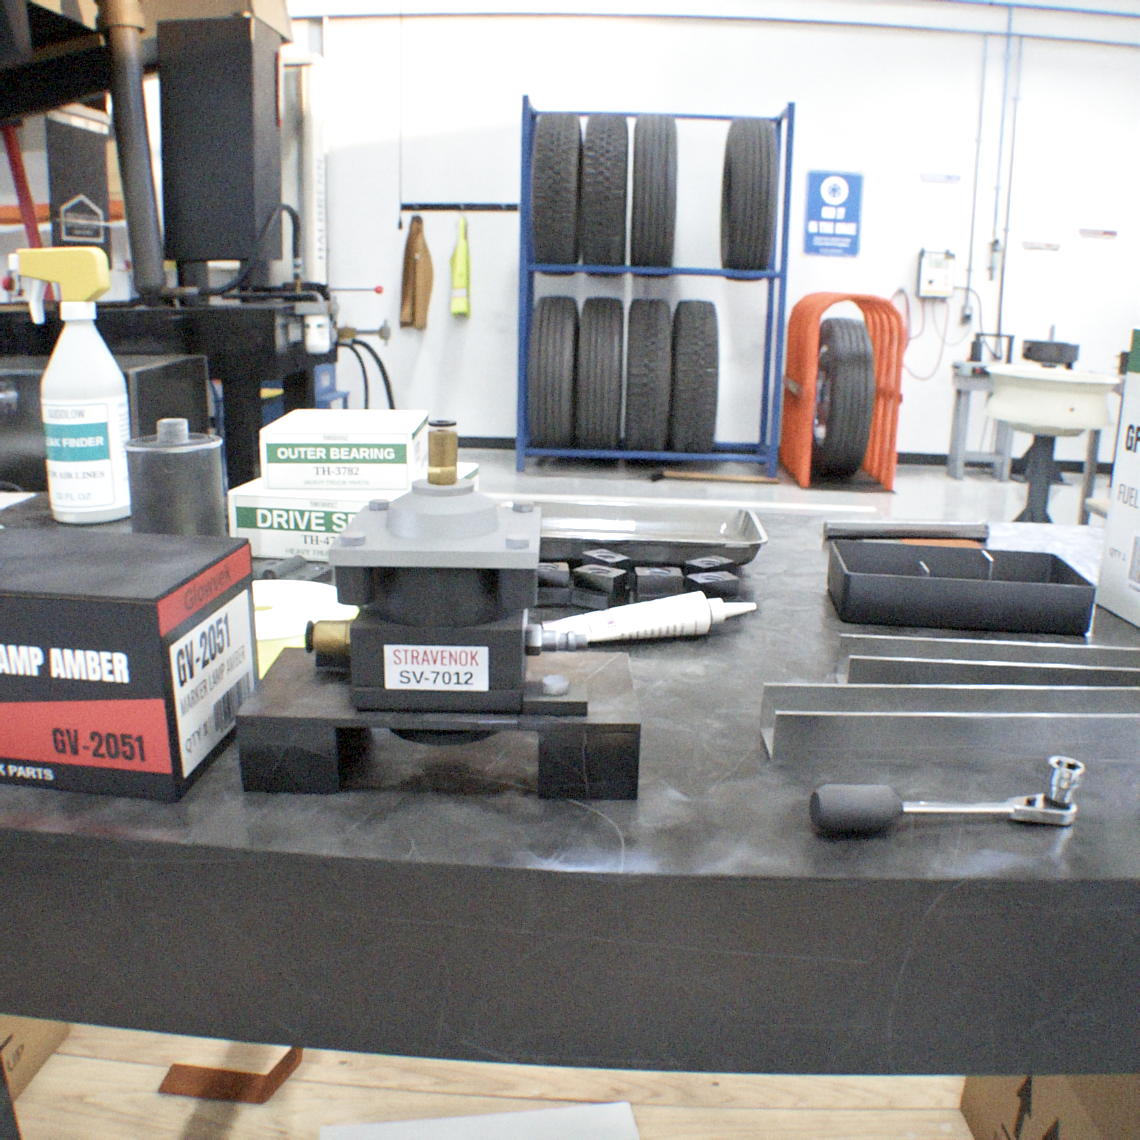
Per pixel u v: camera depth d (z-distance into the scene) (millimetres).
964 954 463
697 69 6837
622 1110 962
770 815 504
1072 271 7068
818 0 6669
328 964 479
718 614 754
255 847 461
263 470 929
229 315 3763
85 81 4256
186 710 506
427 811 501
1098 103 6744
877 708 594
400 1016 486
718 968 470
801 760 558
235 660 568
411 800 511
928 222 7036
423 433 1014
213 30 4002
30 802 488
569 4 6756
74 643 478
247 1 4342
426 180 7123
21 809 481
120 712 486
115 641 476
